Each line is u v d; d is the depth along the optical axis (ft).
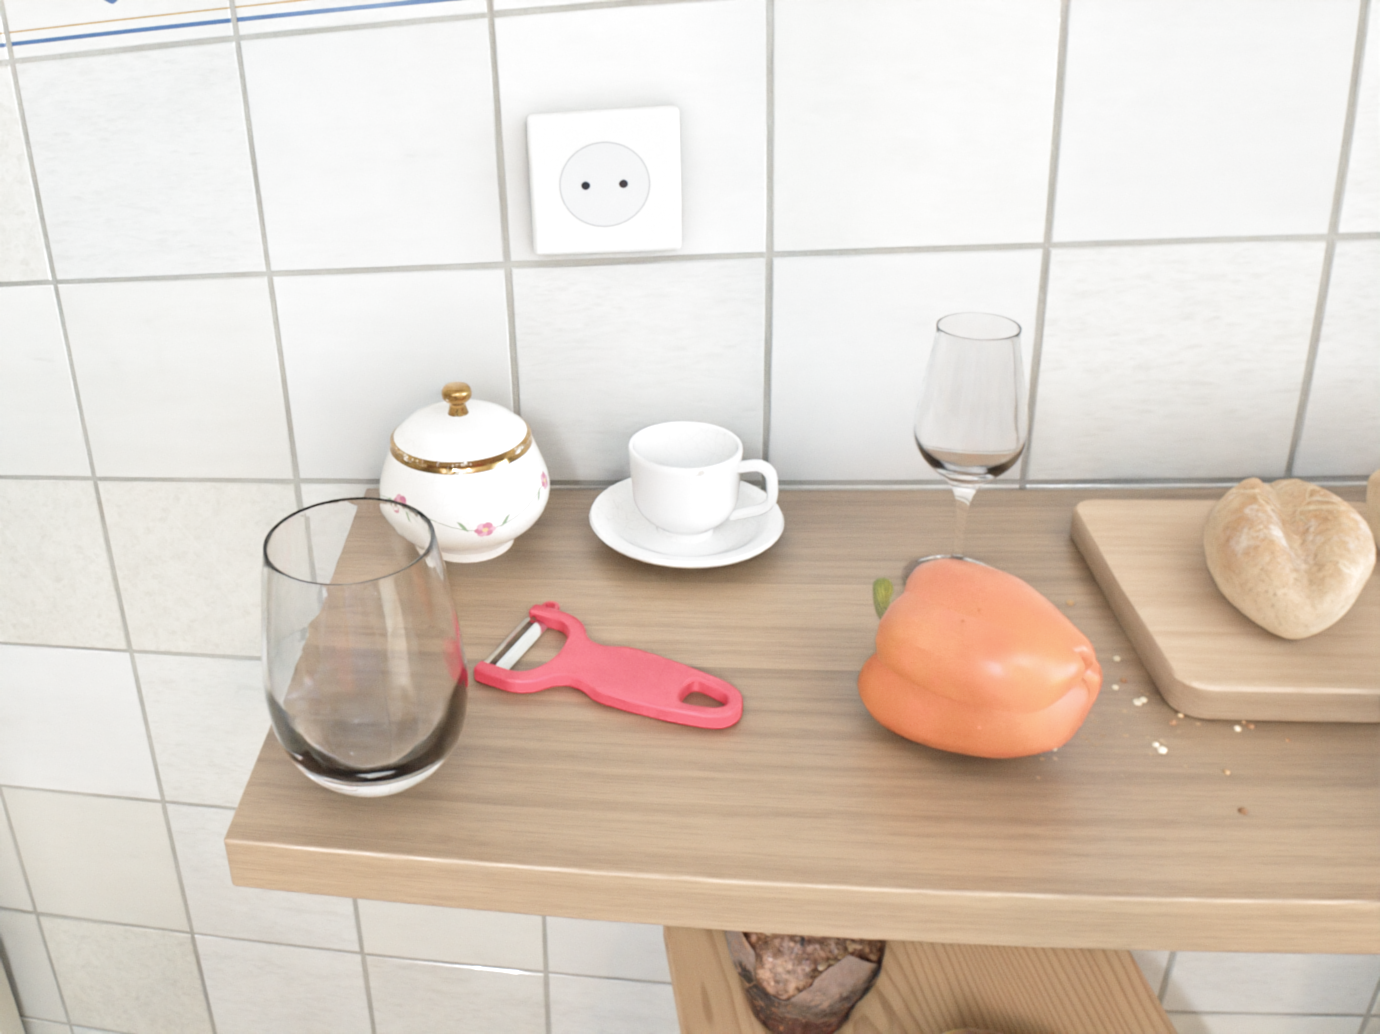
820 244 2.163
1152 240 2.016
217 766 2.992
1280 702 1.518
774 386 2.282
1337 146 1.879
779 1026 2.195
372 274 2.403
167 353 2.585
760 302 2.229
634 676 1.802
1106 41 1.918
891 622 1.587
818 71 2.057
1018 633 1.472
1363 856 1.296
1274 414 2.062
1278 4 1.827
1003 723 1.466
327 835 1.601
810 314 2.214
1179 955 2.522
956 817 1.475
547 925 2.926
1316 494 1.682
